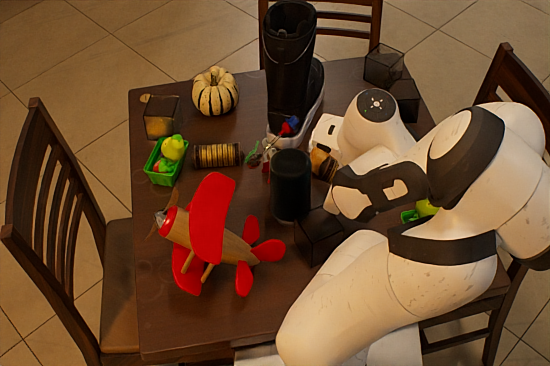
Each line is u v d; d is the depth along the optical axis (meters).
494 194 0.684
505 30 3.160
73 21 3.310
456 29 3.165
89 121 2.782
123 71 3.004
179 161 1.465
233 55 3.053
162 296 1.293
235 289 1.300
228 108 1.612
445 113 2.752
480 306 1.643
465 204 0.700
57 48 3.155
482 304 1.638
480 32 3.148
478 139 0.673
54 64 3.068
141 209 1.444
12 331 2.104
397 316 0.795
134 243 1.382
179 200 1.458
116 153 2.646
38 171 1.438
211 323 1.250
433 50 3.049
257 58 3.032
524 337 2.036
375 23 2.075
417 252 0.729
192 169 1.520
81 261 2.291
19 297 2.194
